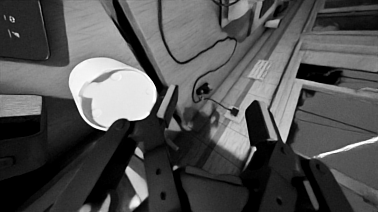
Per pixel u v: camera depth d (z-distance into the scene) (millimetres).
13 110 106
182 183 51
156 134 64
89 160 53
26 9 110
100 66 130
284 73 648
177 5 248
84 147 192
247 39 742
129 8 186
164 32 249
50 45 137
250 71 726
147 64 394
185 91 409
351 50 695
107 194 51
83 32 154
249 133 92
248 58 810
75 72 154
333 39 773
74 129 190
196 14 303
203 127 530
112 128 64
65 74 156
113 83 134
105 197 50
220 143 463
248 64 772
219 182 52
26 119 100
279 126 504
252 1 320
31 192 158
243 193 50
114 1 253
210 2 327
